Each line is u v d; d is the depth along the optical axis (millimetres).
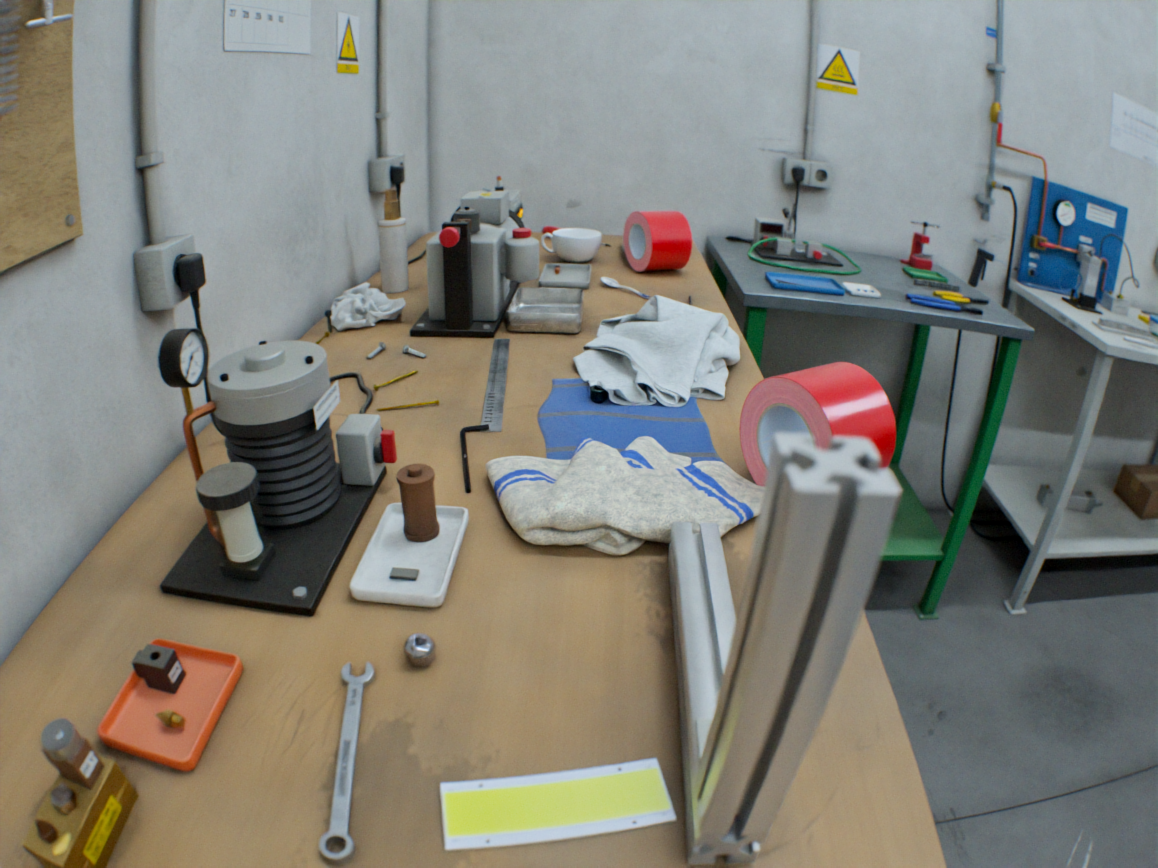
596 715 451
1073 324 1488
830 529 240
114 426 625
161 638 465
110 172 553
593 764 414
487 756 417
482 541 624
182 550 587
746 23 1582
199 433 813
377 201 1449
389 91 1416
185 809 348
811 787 390
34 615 484
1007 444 2154
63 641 458
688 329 986
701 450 780
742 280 1460
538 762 415
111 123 533
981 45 1503
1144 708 1346
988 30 1471
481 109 1758
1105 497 1956
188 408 529
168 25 577
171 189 677
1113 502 1925
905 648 1693
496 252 1065
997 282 1874
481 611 542
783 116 1709
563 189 1865
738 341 1058
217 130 752
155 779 363
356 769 399
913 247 1782
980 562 2014
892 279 1602
